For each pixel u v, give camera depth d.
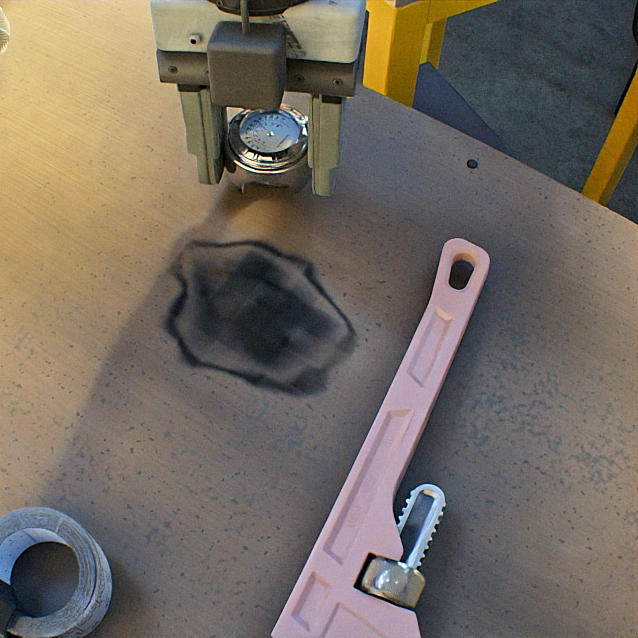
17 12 0.551
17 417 0.400
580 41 1.896
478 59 1.841
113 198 0.467
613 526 0.379
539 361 0.423
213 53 0.333
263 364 0.419
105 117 0.498
